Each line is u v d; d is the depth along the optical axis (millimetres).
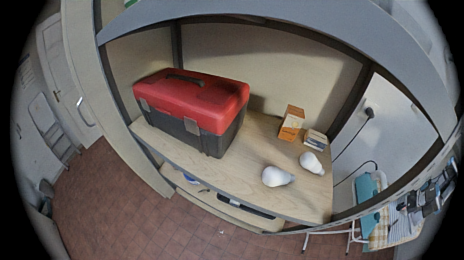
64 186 539
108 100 342
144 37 379
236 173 366
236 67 521
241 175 362
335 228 818
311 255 656
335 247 655
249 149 435
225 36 447
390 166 380
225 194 334
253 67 491
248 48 447
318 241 753
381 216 217
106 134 369
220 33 445
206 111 279
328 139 503
